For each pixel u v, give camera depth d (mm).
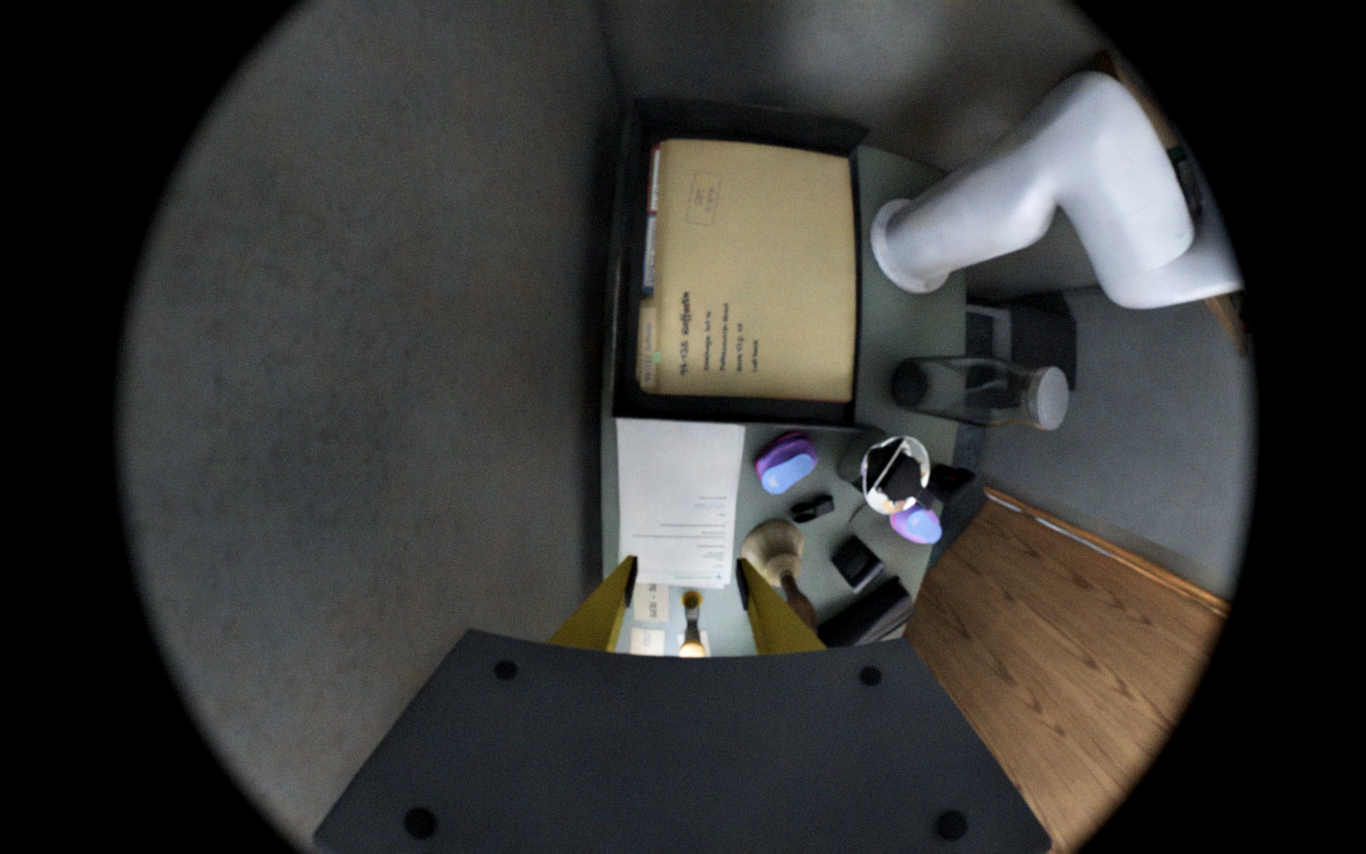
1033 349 666
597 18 220
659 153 327
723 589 421
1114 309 518
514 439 229
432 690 56
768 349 355
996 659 717
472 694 59
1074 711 380
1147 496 415
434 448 142
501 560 208
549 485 300
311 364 71
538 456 274
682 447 388
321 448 77
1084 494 646
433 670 122
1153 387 408
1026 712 504
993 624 816
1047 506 824
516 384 228
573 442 367
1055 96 80
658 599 422
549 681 69
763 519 406
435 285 131
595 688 69
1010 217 172
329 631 70
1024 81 174
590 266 376
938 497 354
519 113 160
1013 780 380
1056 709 431
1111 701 302
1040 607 696
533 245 226
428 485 138
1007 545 971
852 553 378
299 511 67
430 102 89
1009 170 146
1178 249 61
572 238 305
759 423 327
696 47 281
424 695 54
